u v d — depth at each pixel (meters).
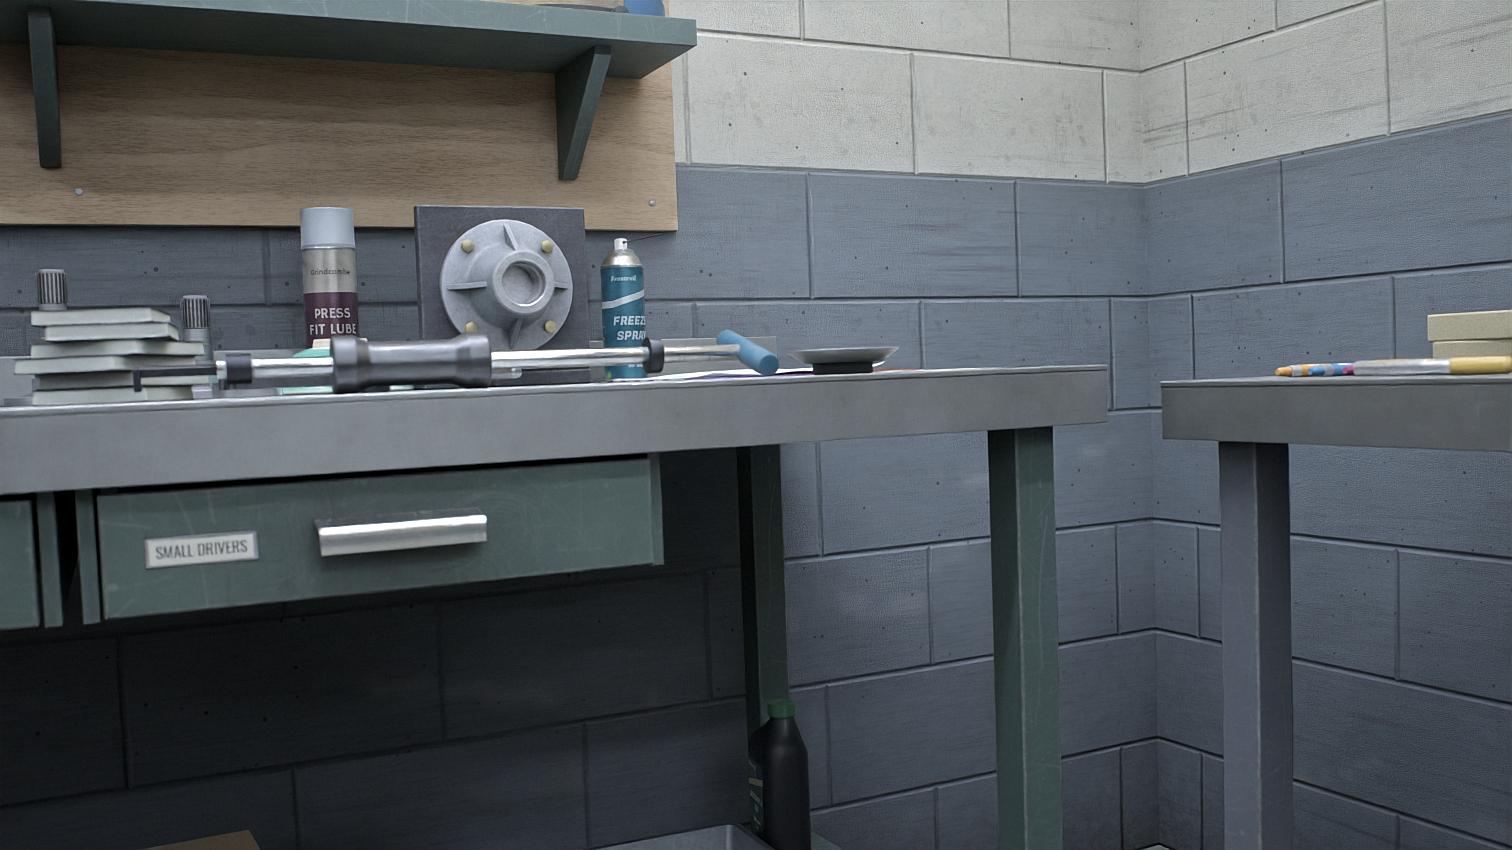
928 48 2.152
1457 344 1.480
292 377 1.181
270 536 0.999
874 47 2.106
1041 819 1.369
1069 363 2.296
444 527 1.034
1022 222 2.244
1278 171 2.091
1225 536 1.343
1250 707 1.324
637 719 1.948
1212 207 2.222
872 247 2.112
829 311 2.079
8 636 1.576
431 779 1.813
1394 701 1.946
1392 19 1.885
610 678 1.928
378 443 1.020
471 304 1.487
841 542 2.098
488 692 1.846
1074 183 2.293
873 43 2.105
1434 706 1.885
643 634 1.950
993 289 2.220
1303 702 2.102
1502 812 1.794
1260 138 2.120
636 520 1.133
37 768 1.592
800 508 2.063
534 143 1.840
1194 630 2.312
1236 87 2.158
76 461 0.925
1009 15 2.224
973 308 2.202
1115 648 2.358
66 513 1.144
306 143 1.702
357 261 1.754
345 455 1.009
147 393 1.077
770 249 2.030
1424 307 1.868
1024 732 1.357
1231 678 1.345
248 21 1.516
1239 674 1.335
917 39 2.142
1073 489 2.306
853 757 2.117
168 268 1.649
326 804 1.750
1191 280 2.275
